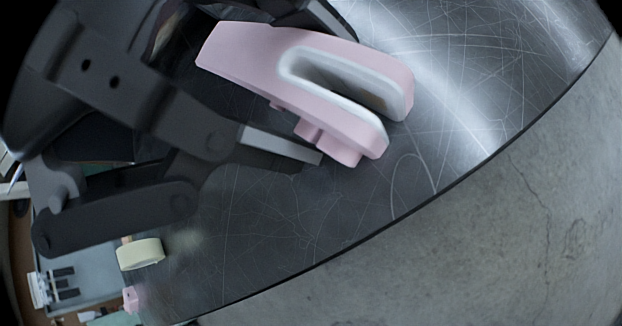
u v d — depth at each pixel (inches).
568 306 20.98
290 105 2.28
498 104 2.40
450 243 36.58
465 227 35.26
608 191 14.80
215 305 5.30
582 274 19.70
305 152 2.82
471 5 2.17
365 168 3.38
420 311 39.21
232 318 63.23
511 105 2.29
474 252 34.54
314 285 48.73
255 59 2.42
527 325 27.32
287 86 2.25
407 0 2.71
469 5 2.19
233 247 4.66
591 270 17.70
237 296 4.80
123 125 7.23
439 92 2.80
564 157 23.52
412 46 2.86
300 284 50.25
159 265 6.91
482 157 2.63
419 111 2.97
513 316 29.62
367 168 3.36
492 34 2.16
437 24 2.59
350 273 45.04
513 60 2.09
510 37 1.98
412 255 39.72
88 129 4.88
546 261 26.54
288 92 2.25
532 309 27.25
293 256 4.01
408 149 3.09
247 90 4.25
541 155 26.77
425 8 2.60
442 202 36.94
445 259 37.05
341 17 2.22
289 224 3.99
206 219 5.02
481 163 2.66
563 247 24.18
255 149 2.40
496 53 2.22
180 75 5.62
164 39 6.94
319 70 2.56
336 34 2.18
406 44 2.89
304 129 2.65
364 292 44.02
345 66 1.98
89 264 48.51
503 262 31.72
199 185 2.04
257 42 2.39
